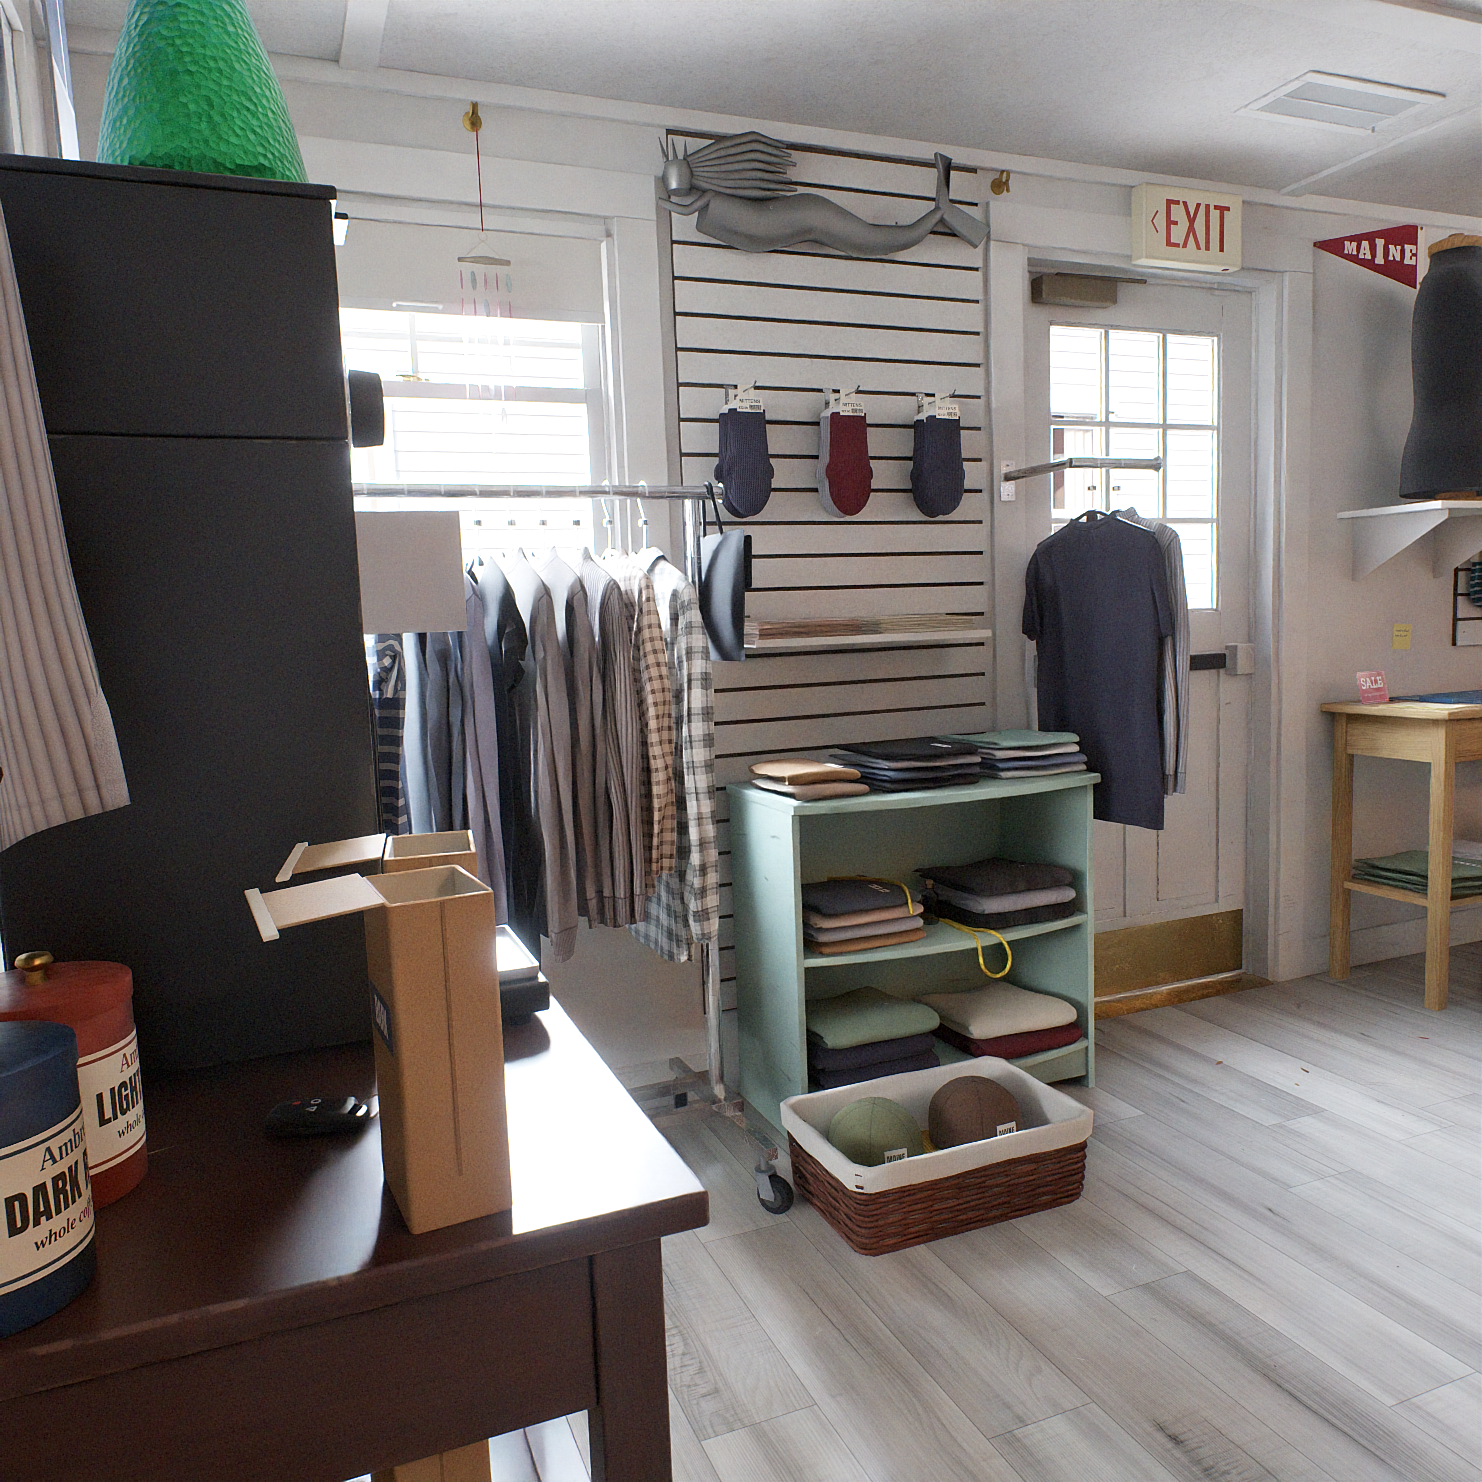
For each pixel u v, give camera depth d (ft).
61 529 2.364
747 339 8.609
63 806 2.334
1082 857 8.808
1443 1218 6.902
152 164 2.846
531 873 6.558
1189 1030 10.078
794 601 8.940
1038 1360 5.743
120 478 2.838
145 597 2.881
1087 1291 6.305
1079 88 8.203
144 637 2.888
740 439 8.270
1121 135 9.055
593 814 6.738
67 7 6.661
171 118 2.849
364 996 3.167
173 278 2.844
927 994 9.659
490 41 7.231
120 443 2.831
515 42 7.255
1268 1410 5.328
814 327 8.804
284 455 2.973
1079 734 9.124
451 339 8.162
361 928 3.148
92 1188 2.355
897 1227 6.753
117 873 2.911
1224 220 9.993
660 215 8.345
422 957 2.186
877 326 9.065
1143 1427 5.249
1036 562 9.526
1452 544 11.436
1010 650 9.740
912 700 9.415
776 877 8.094
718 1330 6.084
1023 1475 4.986
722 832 8.879
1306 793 11.255
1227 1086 8.889
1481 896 10.424
